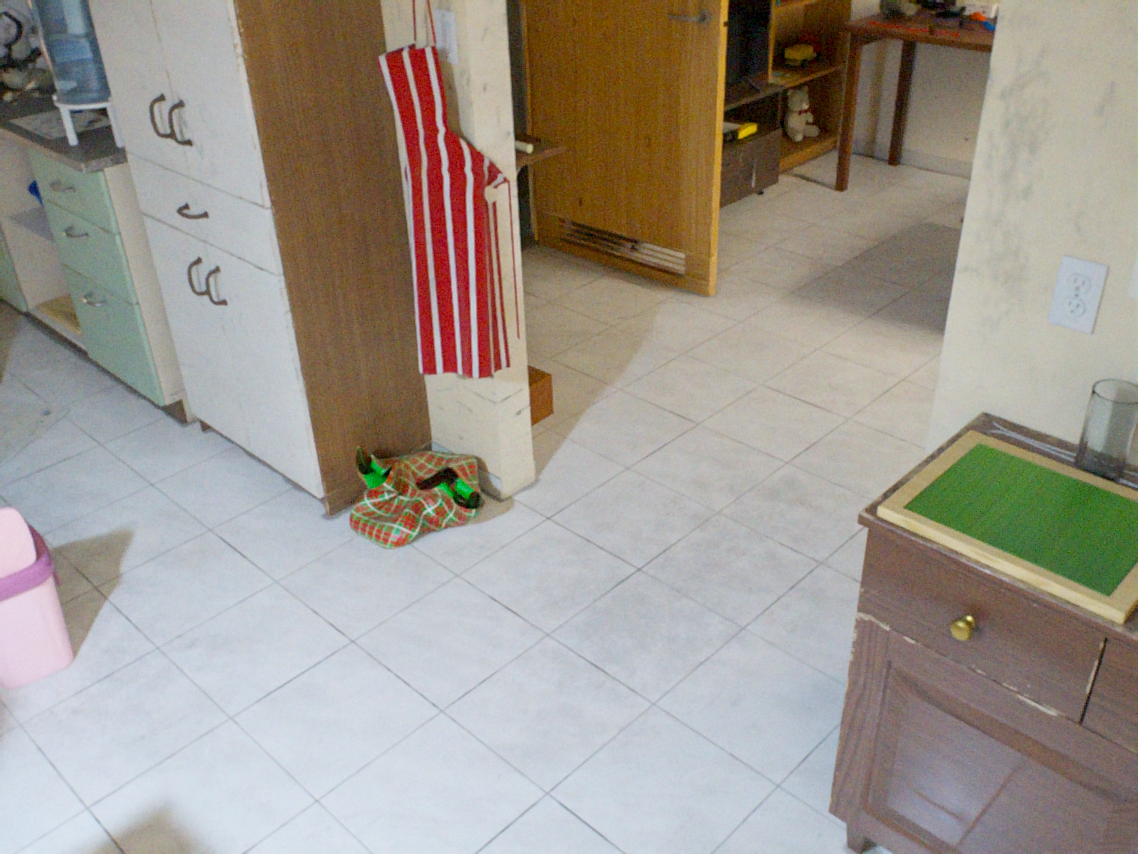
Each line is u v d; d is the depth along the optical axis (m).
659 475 3.151
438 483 3.153
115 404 3.609
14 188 3.836
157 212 2.977
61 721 2.409
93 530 3.012
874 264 4.378
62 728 2.391
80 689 2.491
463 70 2.467
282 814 2.175
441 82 2.450
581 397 3.548
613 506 3.029
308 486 3.001
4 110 3.457
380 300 2.887
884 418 3.377
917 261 4.390
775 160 4.998
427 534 2.947
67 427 3.492
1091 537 1.533
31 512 3.096
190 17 2.432
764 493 3.058
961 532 1.552
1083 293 1.662
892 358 3.705
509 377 2.913
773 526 2.927
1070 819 1.600
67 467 3.291
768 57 4.940
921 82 5.187
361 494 2.995
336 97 2.573
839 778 1.929
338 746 2.321
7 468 3.297
